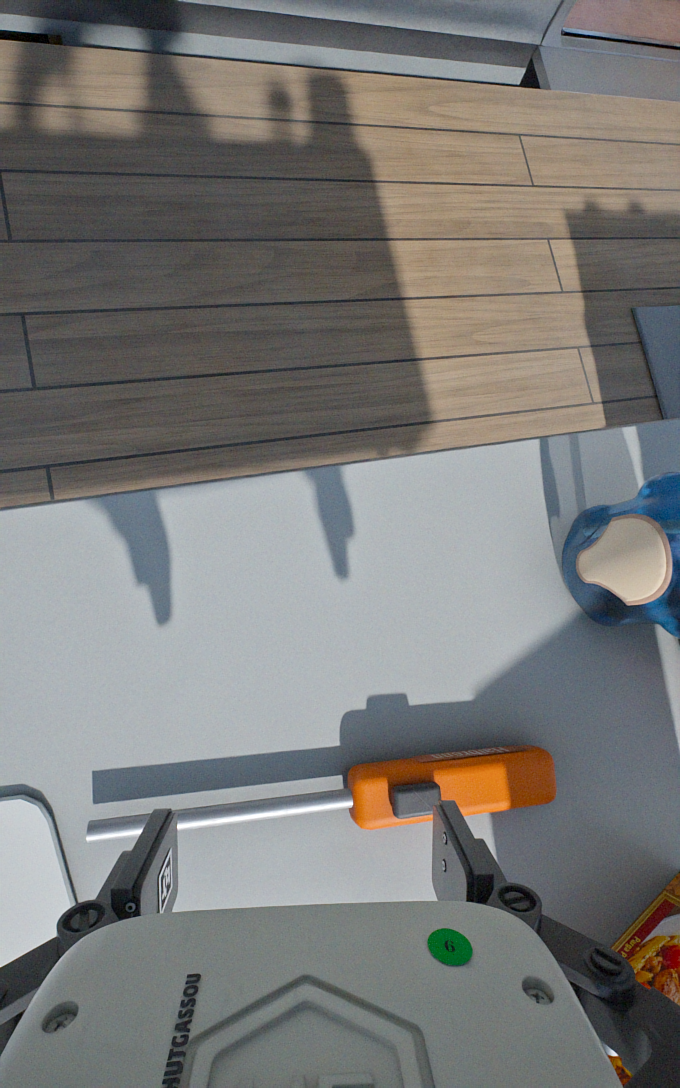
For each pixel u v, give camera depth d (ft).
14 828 0.708
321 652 0.866
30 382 2.985
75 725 0.757
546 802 0.859
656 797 0.987
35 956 0.392
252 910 0.354
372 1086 0.245
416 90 4.039
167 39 3.836
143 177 3.352
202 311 3.316
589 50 4.596
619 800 0.966
